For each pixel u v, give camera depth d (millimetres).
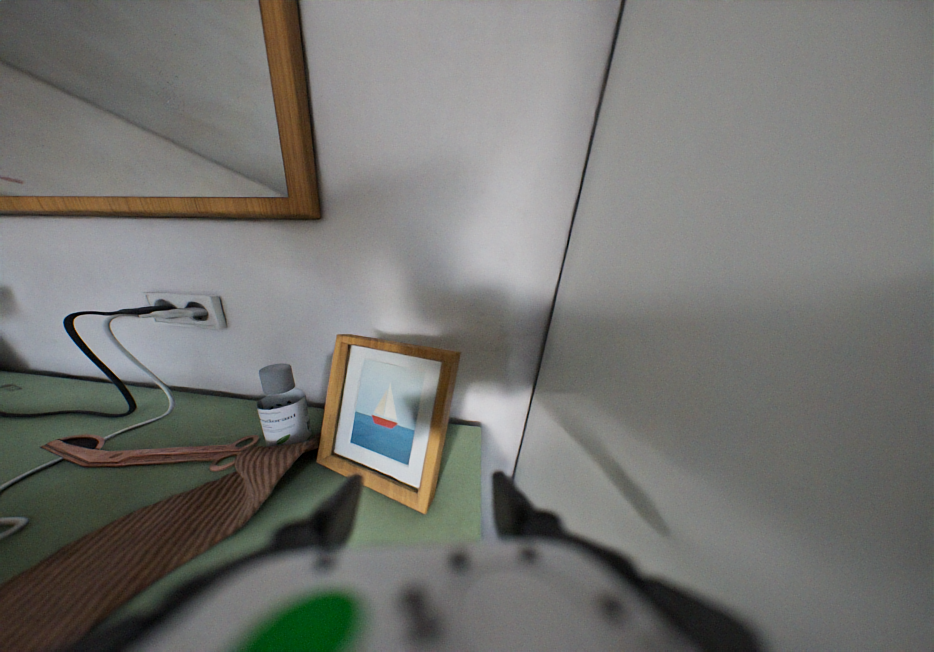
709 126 79
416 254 237
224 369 326
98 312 239
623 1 161
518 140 195
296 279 265
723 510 62
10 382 332
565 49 173
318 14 185
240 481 186
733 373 63
